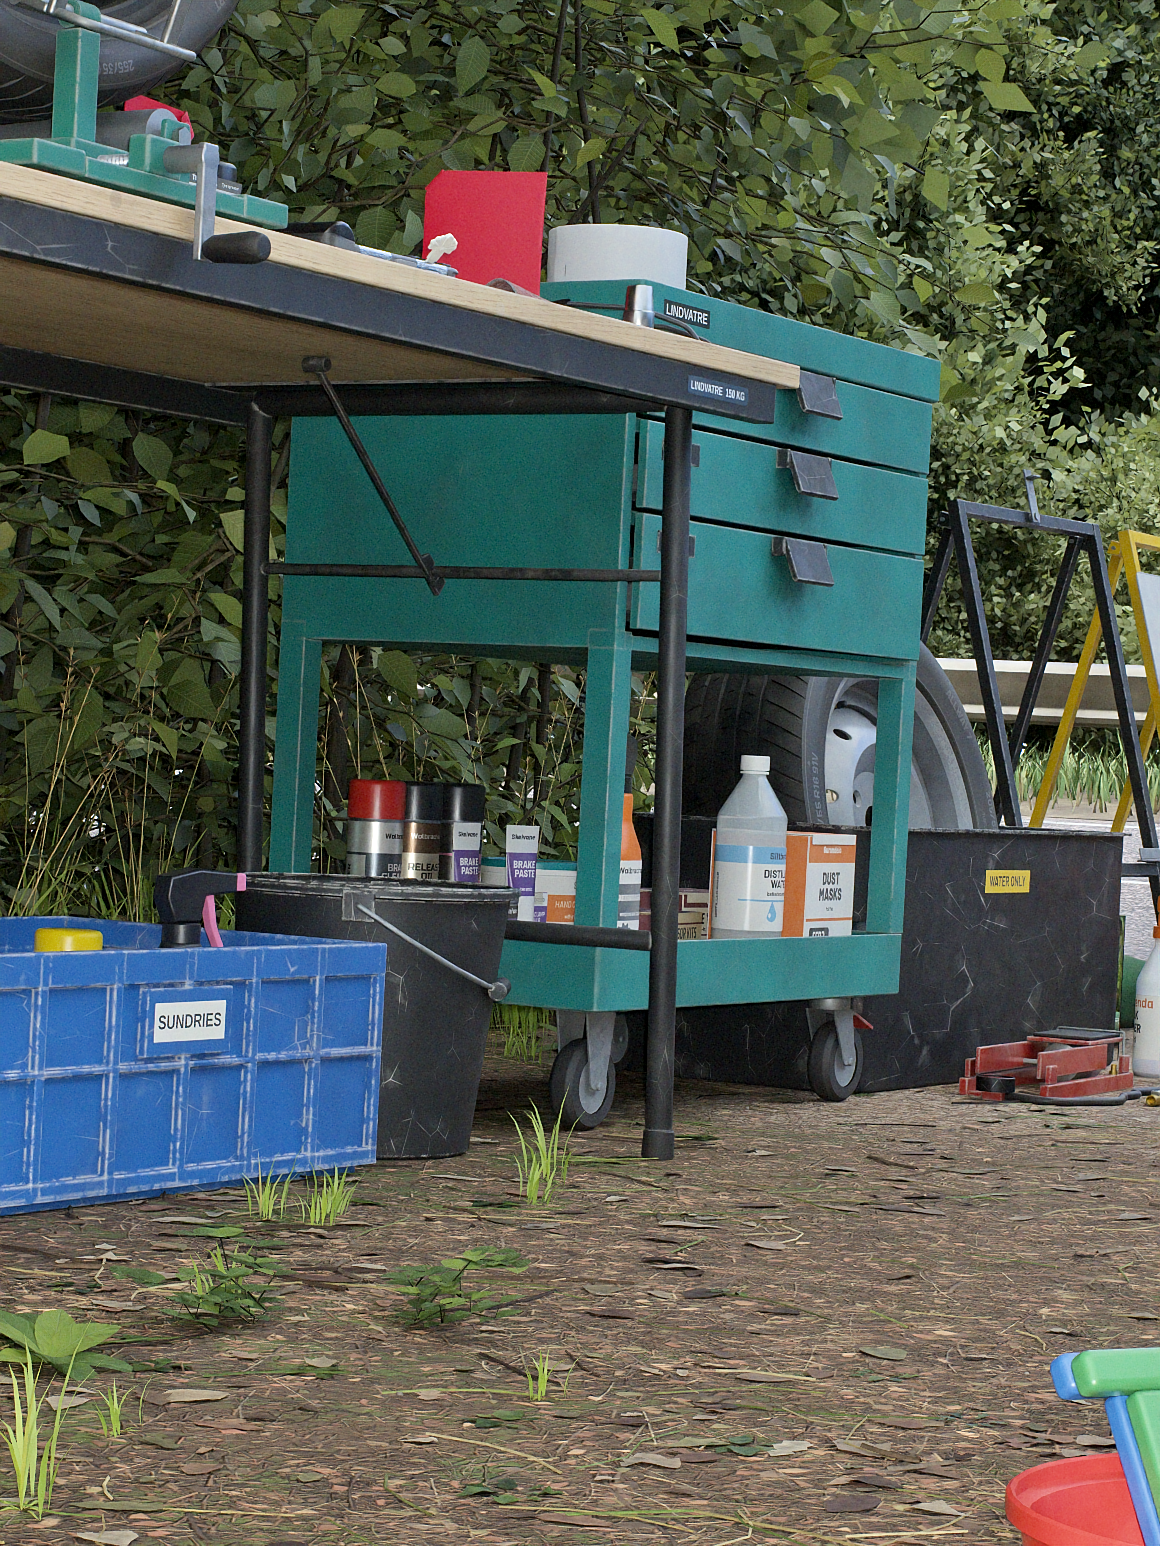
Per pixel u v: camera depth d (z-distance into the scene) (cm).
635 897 397.8
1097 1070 480.1
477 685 532.2
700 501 391.8
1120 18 4502.8
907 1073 461.9
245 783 390.8
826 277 700.2
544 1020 503.2
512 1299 243.3
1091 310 4604.6
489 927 355.0
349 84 512.8
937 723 505.9
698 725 477.4
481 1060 359.5
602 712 381.4
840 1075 439.0
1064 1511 126.3
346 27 491.0
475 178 358.6
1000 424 3450.5
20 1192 295.9
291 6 496.2
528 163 513.3
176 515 538.8
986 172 3503.1
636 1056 465.5
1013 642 3401.3
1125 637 3259.4
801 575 406.0
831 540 419.9
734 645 440.9
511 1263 255.1
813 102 883.2
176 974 312.2
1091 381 4611.2
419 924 348.7
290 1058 327.0
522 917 412.1
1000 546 3406.6
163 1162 313.1
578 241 386.9
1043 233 4403.4
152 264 277.3
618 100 864.7
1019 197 4318.6
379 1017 338.9
